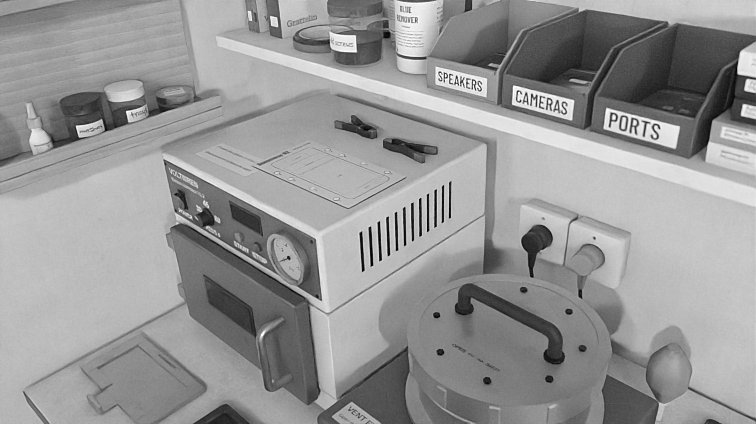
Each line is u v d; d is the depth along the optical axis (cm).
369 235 85.8
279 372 95.2
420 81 84.2
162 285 118.1
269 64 119.5
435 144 99.5
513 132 73.2
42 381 105.1
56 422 97.6
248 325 95.9
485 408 71.8
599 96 66.6
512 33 90.5
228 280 95.3
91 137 91.5
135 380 103.9
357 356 92.5
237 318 97.6
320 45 95.5
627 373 101.6
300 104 115.9
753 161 58.9
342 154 97.5
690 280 93.2
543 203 105.0
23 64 89.0
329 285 83.4
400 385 88.2
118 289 111.9
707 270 90.9
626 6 84.8
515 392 72.4
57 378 105.6
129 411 98.0
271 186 89.9
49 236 100.4
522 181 107.3
